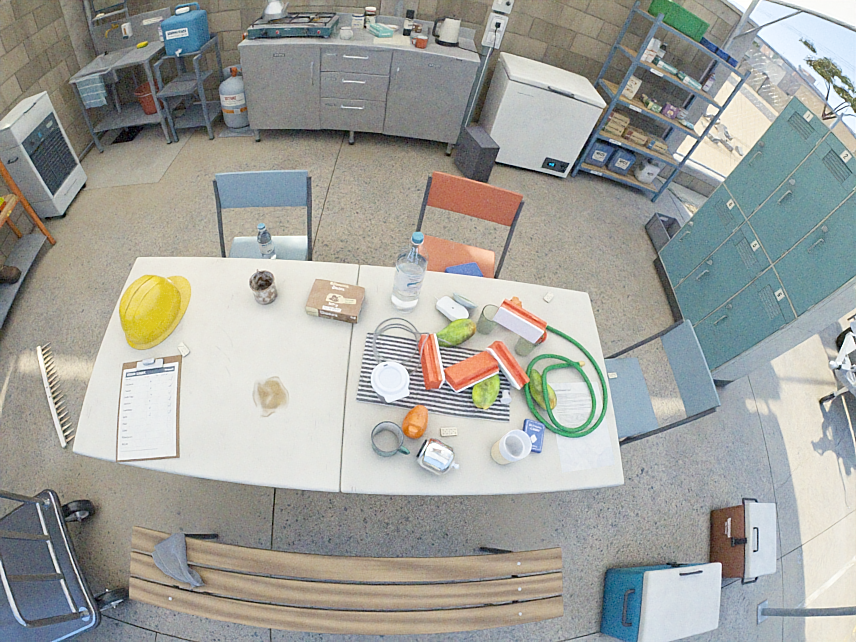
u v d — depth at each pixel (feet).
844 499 7.143
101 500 4.270
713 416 7.253
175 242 6.580
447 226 8.012
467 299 4.158
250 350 3.438
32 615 2.421
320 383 3.441
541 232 8.555
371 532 5.104
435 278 4.222
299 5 6.587
